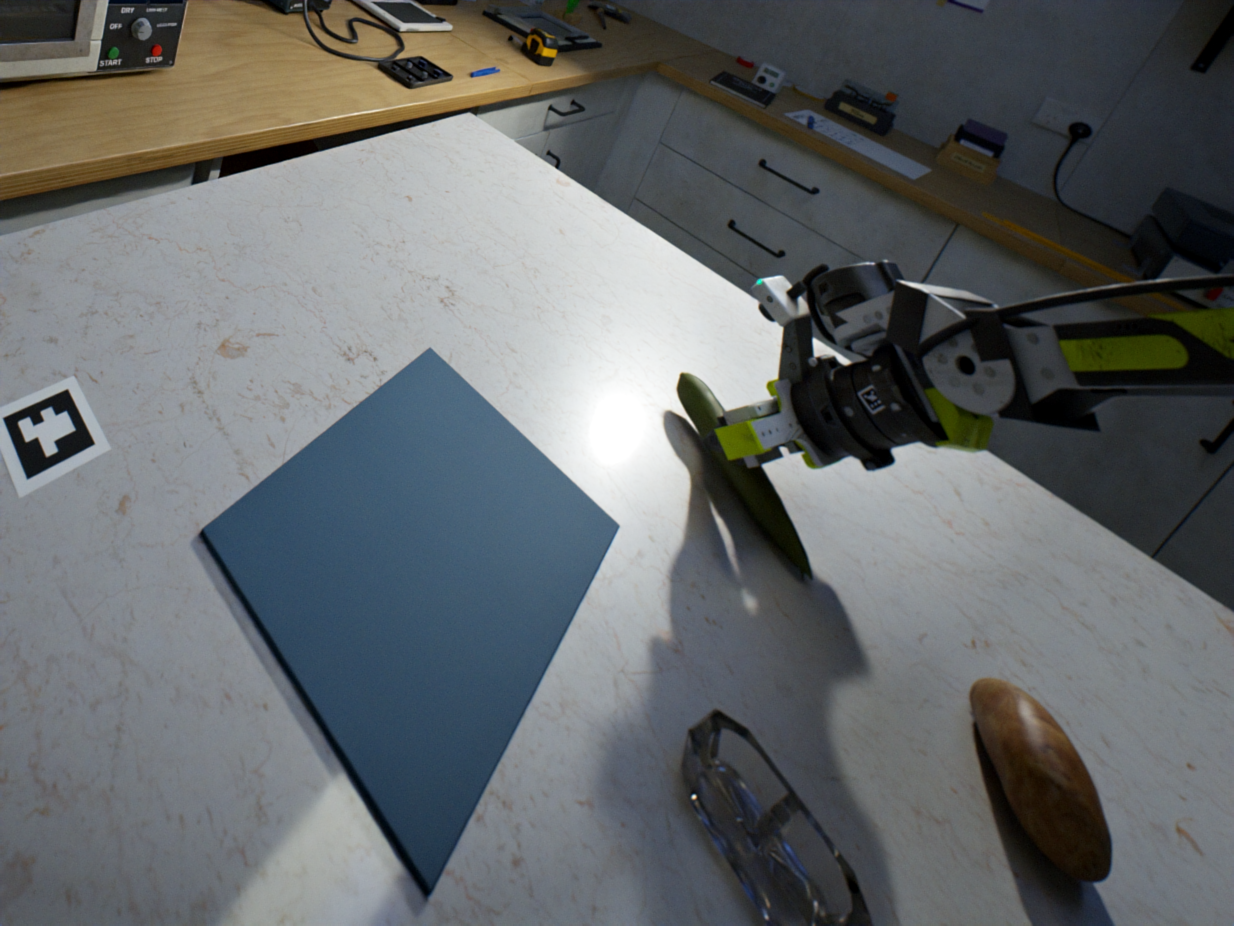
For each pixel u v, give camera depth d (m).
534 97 1.598
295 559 0.453
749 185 1.856
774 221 1.812
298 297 0.690
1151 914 0.408
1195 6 1.640
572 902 0.344
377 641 0.422
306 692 0.388
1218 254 1.331
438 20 1.649
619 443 0.632
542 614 0.465
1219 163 1.613
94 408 0.517
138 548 0.437
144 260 0.676
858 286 0.549
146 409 0.528
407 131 1.119
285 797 0.350
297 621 0.420
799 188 1.770
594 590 0.496
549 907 0.340
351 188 0.909
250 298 0.669
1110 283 1.354
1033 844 0.425
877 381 0.510
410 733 0.384
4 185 0.714
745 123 1.863
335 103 1.101
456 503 0.523
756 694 0.461
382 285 0.744
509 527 0.517
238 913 0.310
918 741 0.462
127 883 0.309
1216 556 1.277
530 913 0.336
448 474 0.544
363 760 0.368
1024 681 0.525
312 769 0.362
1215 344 0.361
